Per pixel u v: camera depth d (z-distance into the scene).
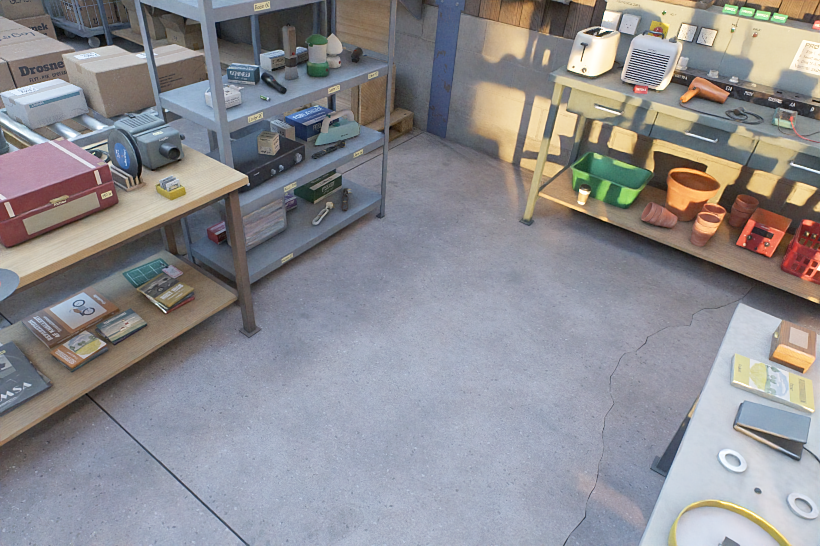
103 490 1.864
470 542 1.806
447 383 2.331
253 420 2.123
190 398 2.185
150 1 2.004
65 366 2.006
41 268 1.552
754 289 2.993
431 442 2.097
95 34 5.267
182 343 2.412
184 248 2.951
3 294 1.452
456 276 2.913
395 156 3.968
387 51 2.772
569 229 3.349
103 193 1.758
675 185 3.004
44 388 1.909
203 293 2.378
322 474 1.963
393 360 2.414
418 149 4.083
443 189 3.635
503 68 3.711
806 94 2.629
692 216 3.098
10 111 2.309
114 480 1.895
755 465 1.213
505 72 3.715
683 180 3.163
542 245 3.194
